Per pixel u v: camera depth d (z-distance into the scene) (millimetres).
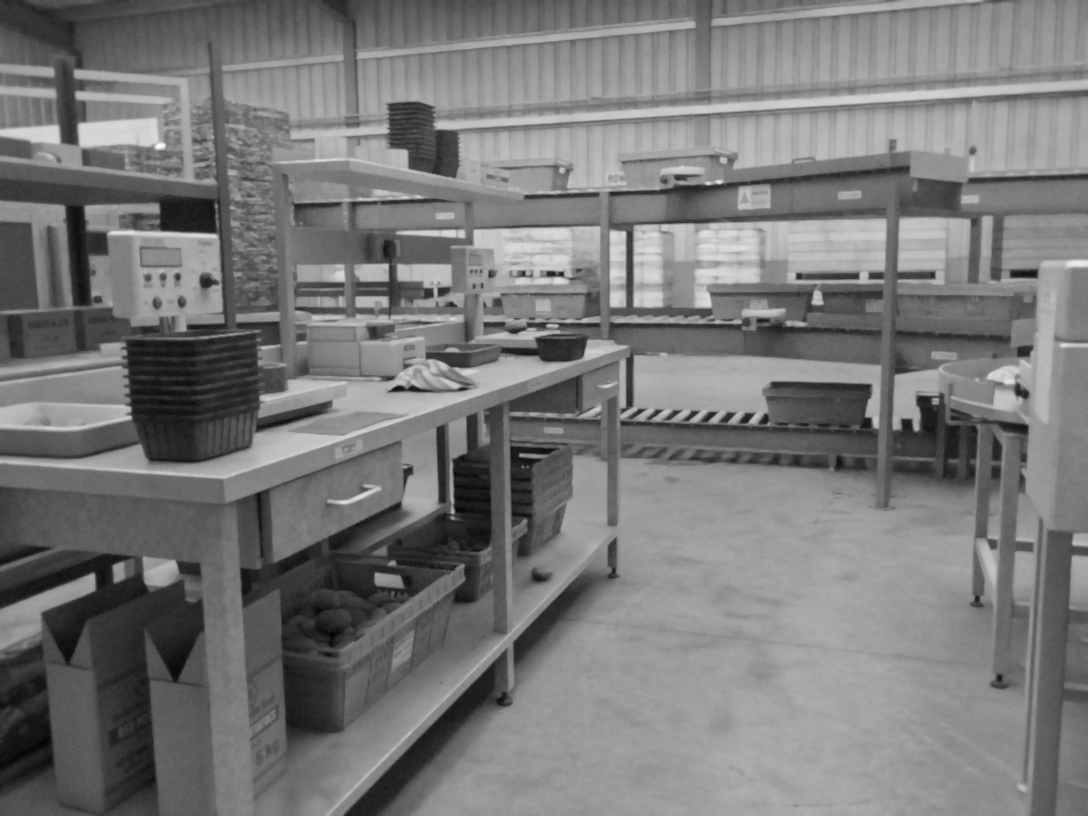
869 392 5298
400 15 15113
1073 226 11256
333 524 1639
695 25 13675
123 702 1718
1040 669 1601
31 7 16488
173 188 2204
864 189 4519
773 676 2698
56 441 1483
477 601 2752
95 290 3905
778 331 5233
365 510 1741
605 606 3271
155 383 1427
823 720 2434
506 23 14574
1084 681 2643
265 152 5598
